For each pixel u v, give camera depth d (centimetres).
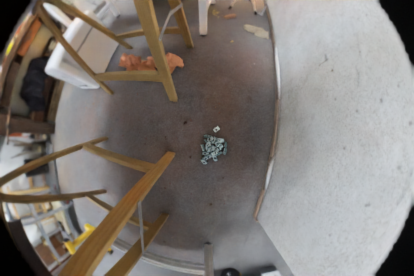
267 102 58.3
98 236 10.1
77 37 25.4
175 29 41.0
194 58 59.5
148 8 14.8
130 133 58.0
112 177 57.0
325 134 24.3
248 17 61.3
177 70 59.2
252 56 59.5
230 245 54.9
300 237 21.0
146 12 15.7
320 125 26.8
